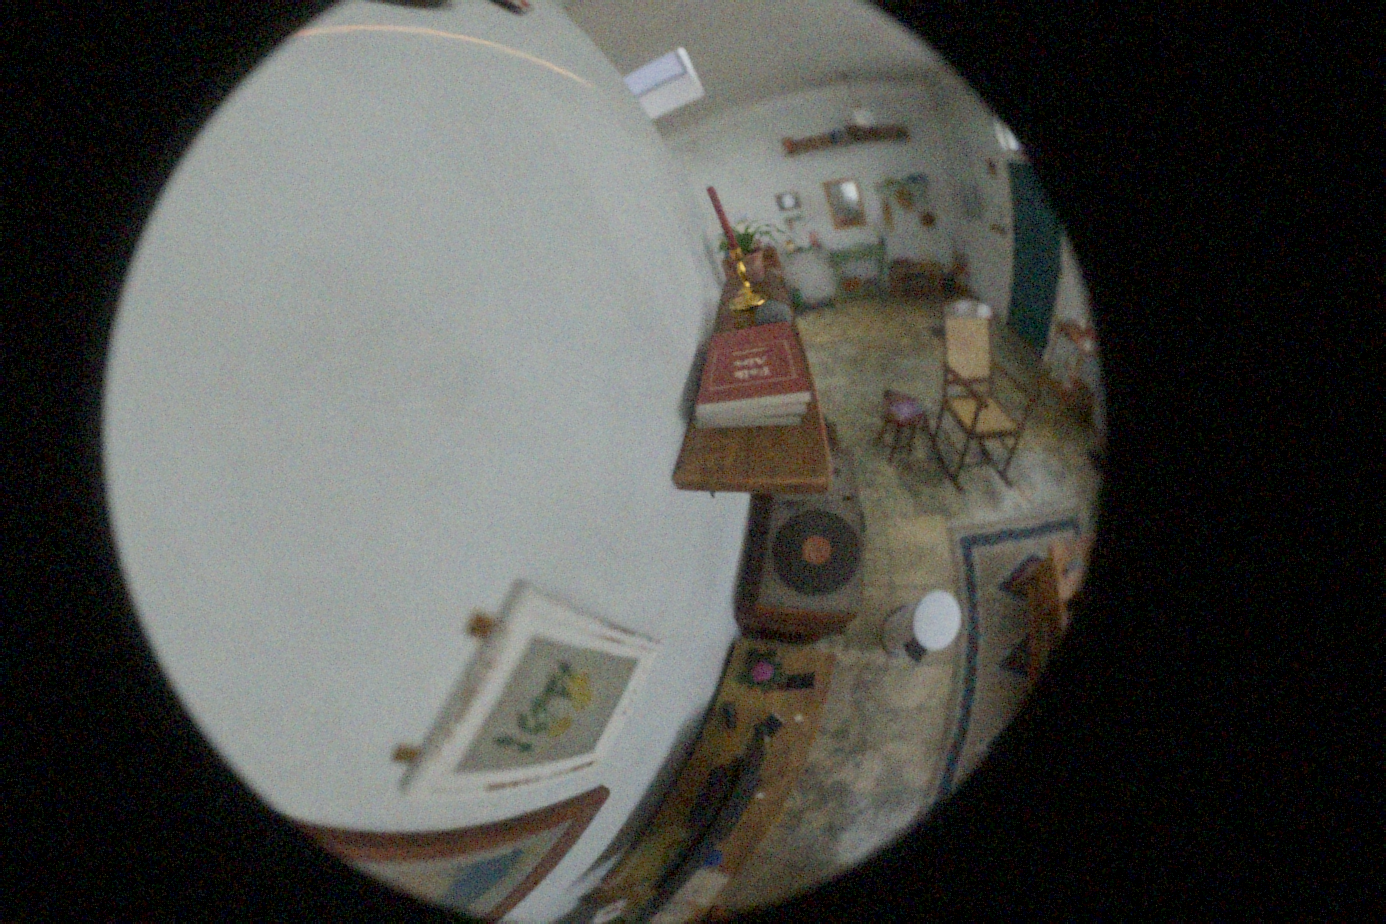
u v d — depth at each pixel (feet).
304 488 0.229
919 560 2.509
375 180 0.259
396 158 0.275
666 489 1.086
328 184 0.189
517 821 0.248
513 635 0.422
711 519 1.612
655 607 0.991
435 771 0.191
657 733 1.048
